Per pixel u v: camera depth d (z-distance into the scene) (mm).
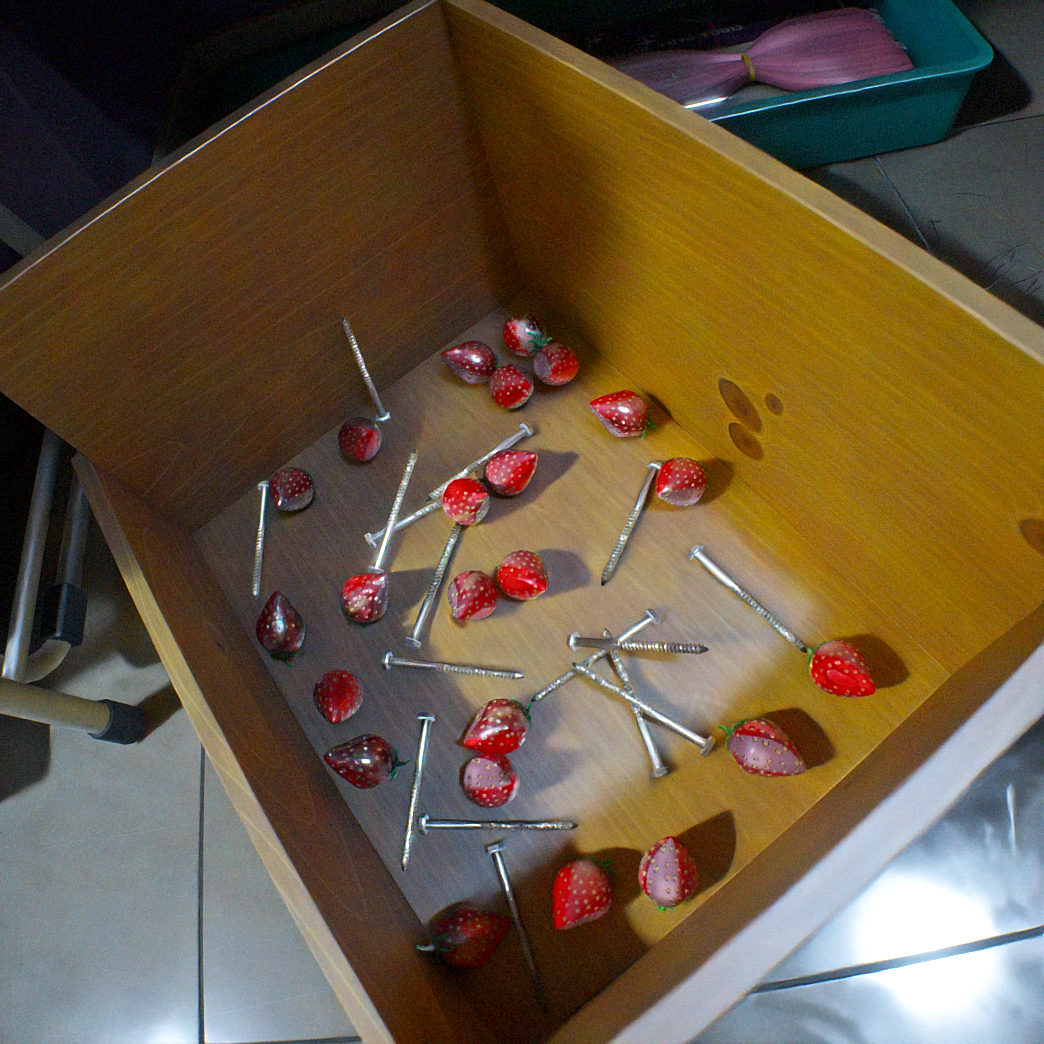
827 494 407
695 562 476
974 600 348
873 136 596
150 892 465
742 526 480
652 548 486
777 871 238
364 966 314
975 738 185
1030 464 260
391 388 586
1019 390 243
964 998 356
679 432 519
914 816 180
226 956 439
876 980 369
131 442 471
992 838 387
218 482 544
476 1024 373
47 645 500
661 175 339
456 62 426
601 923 396
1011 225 561
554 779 434
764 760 389
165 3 691
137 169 605
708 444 501
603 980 383
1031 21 665
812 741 415
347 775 429
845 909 388
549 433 539
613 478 513
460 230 521
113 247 379
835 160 617
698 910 368
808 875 179
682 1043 168
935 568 360
